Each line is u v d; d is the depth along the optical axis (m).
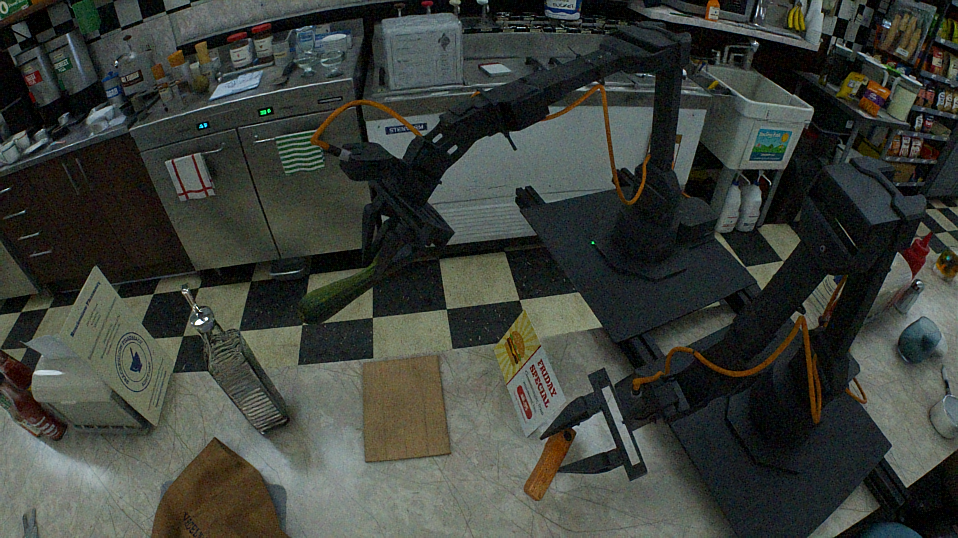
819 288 0.756
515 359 0.676
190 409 0.634
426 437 0.616
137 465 0.545
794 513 0.437
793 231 2.153
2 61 1.198
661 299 0.743
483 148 1.613
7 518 0.421
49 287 1.769
